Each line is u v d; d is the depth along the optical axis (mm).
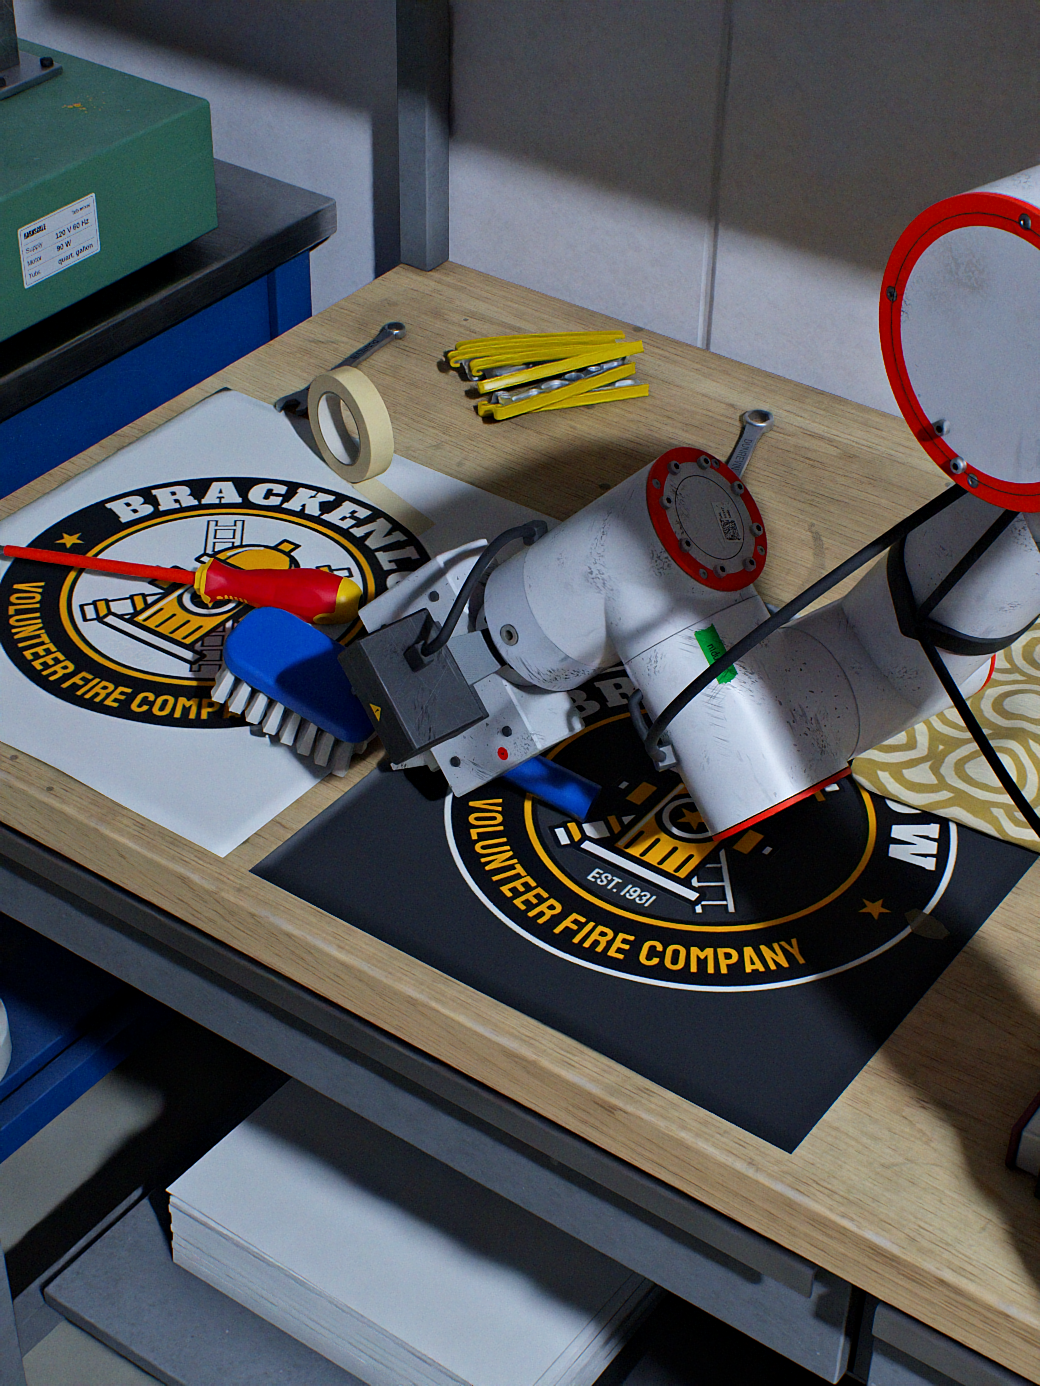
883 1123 1190
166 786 1393
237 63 1995
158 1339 1927
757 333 1809
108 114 1813
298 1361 1912
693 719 1179
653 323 1865
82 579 1564
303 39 1937
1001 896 1328
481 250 1935
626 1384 1848
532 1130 1259
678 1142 1185
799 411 1756
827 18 1638
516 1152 1328
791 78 1679
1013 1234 1134
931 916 1313
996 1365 1133
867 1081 1213
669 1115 1192
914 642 1181
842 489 1670
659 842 1360
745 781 1172
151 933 1391
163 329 1907
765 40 1676
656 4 1716
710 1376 1855
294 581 1508
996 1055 1229
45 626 1520
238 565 1580
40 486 1656
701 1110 1195
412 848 1352
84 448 1880
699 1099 1200
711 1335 1887
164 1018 2289
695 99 1737
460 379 1786
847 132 1674
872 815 1382
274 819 1371
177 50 2029
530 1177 1332
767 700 1175
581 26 1765
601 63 1771
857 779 1395
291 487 1660
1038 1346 1099
